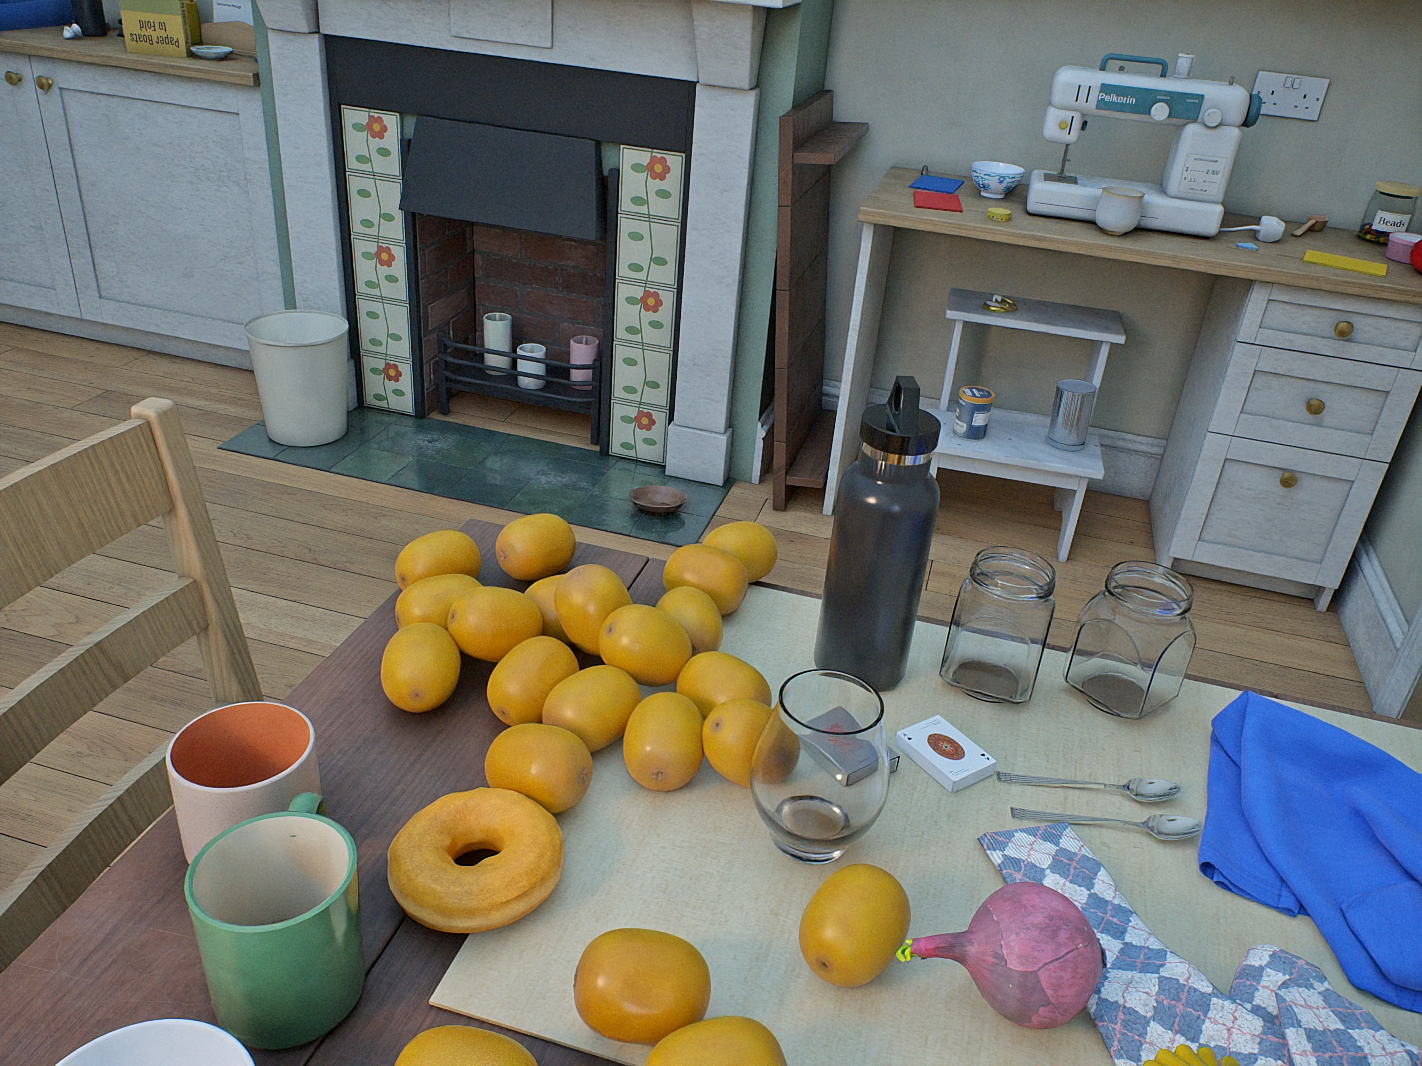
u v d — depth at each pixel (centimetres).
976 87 262.9
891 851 73.0
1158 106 226.0
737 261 254.8
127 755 182.1
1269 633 243.0
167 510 90.0
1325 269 221.4
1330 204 254.3
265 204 287.4
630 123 249.7
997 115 264.4
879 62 266.1
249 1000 55.2
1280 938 69.3
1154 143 258.2
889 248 278.3
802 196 249.0
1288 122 249.2
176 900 65.3
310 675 84.3
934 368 296.2
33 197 306.6
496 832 68.1
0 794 172.5
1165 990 62.5
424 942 64.2
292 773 64.2
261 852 59.8
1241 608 251.2
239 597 223.3
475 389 298.2
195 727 67.1
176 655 205.6
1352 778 79.7
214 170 287.8
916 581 83.2
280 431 279.1
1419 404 235.9
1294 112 247.3
